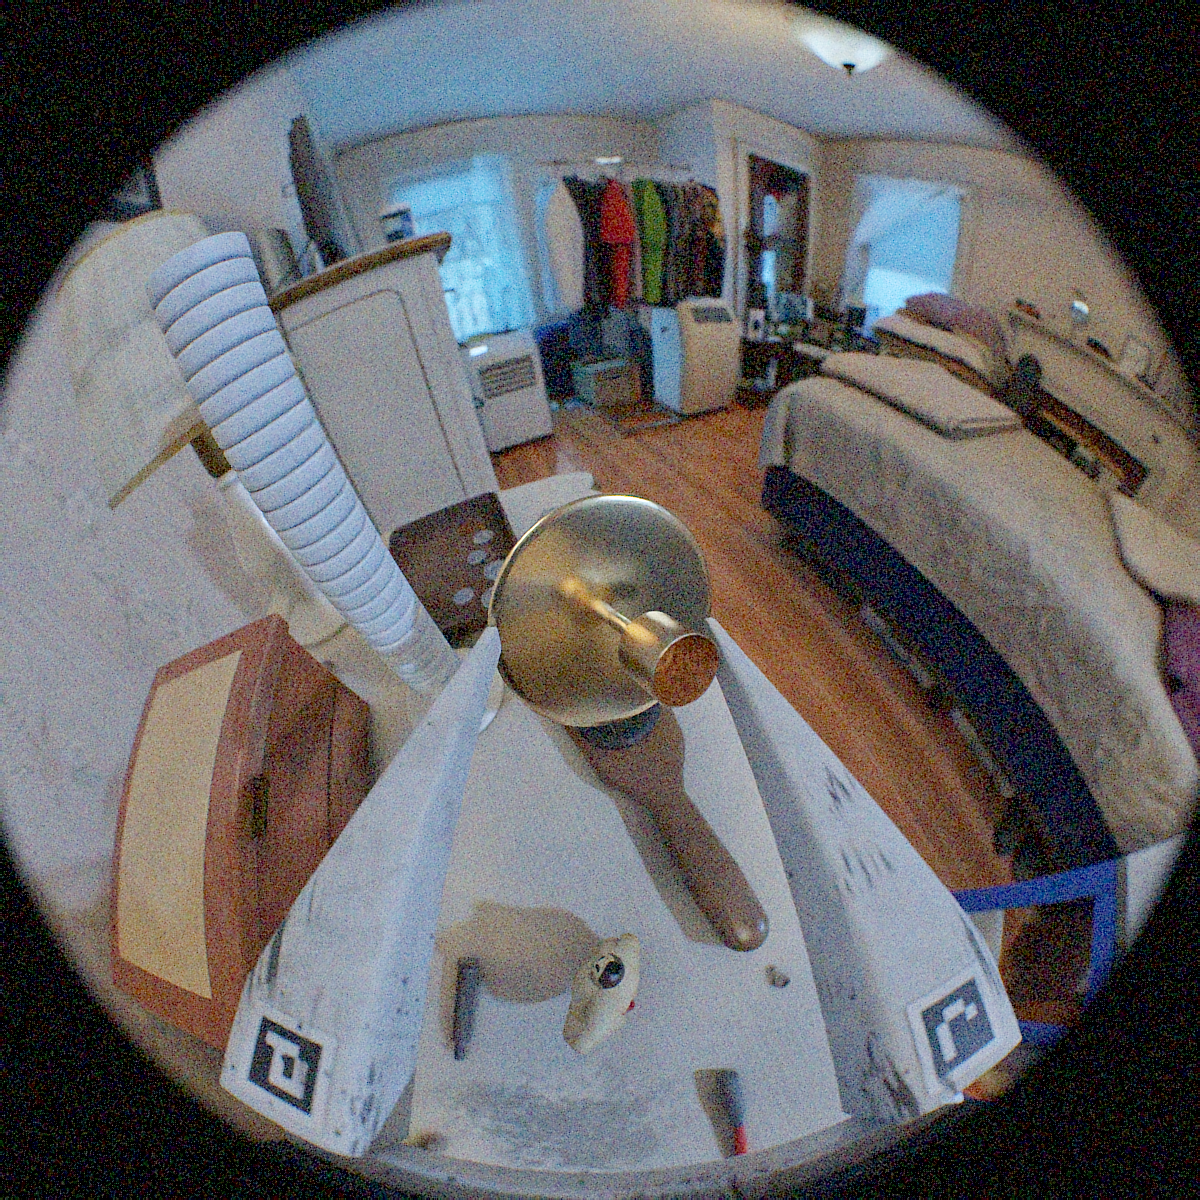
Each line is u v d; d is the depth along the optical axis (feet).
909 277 4.636
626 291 5.137
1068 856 0.965
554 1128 0.209
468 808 0.639
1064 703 1.236
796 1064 0.249
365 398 1.865
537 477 6.293
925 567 2.385
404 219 1.195
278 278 1.220
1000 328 3.016
